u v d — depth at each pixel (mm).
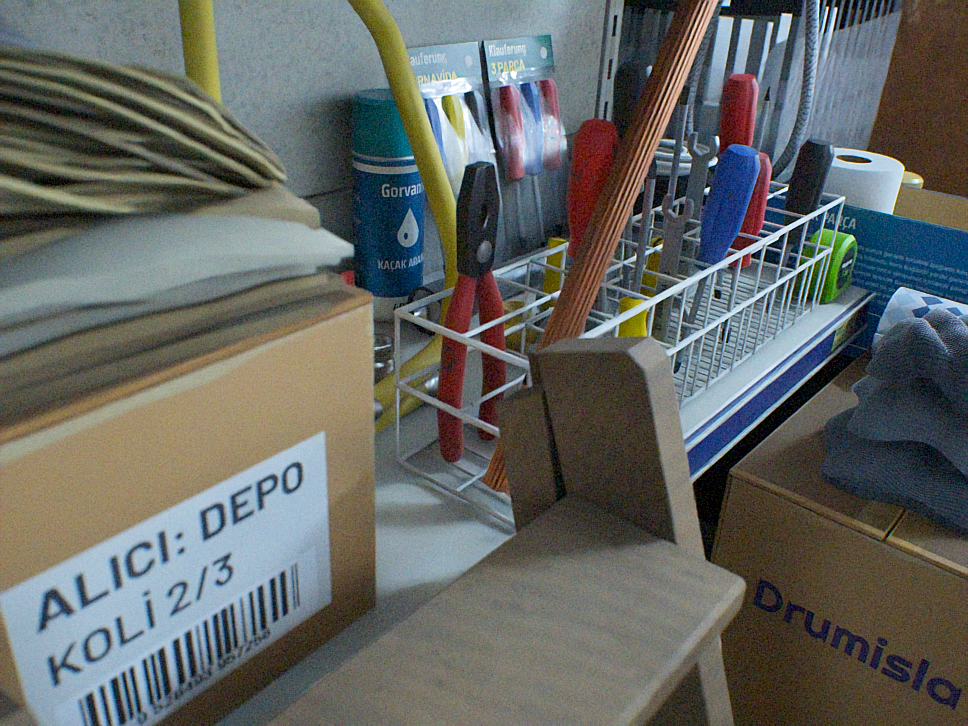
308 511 401
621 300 617
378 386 596
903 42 1454
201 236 302
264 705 410
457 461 602
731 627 754
